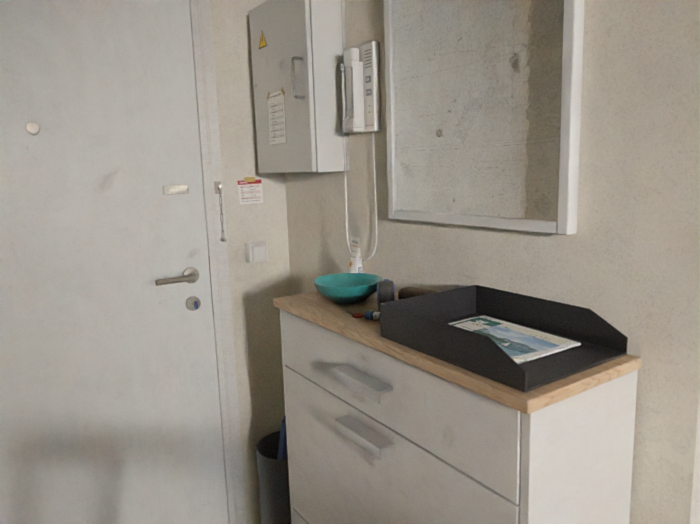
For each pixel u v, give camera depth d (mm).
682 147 825
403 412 1009
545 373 835
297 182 1837
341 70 1514
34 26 1444
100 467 1670
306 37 1449
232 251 1834
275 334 1961
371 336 1058
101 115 1557
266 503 1770
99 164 1569
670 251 857
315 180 1737
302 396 1350
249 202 1845
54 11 1464
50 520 1609
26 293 1506
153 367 1723
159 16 1610
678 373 869
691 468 870
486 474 848
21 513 1564
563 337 1003
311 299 1374
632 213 900
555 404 794
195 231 1745
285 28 1535
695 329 840
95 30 1523
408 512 1033
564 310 1002
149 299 1691
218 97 1747
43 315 1536
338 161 1544
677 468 888
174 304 1736
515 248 1109
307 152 1515
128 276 1649
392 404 1035
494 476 834
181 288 1742
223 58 1741
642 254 894
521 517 801
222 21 1725
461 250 1236
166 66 1638
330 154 1527
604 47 906
